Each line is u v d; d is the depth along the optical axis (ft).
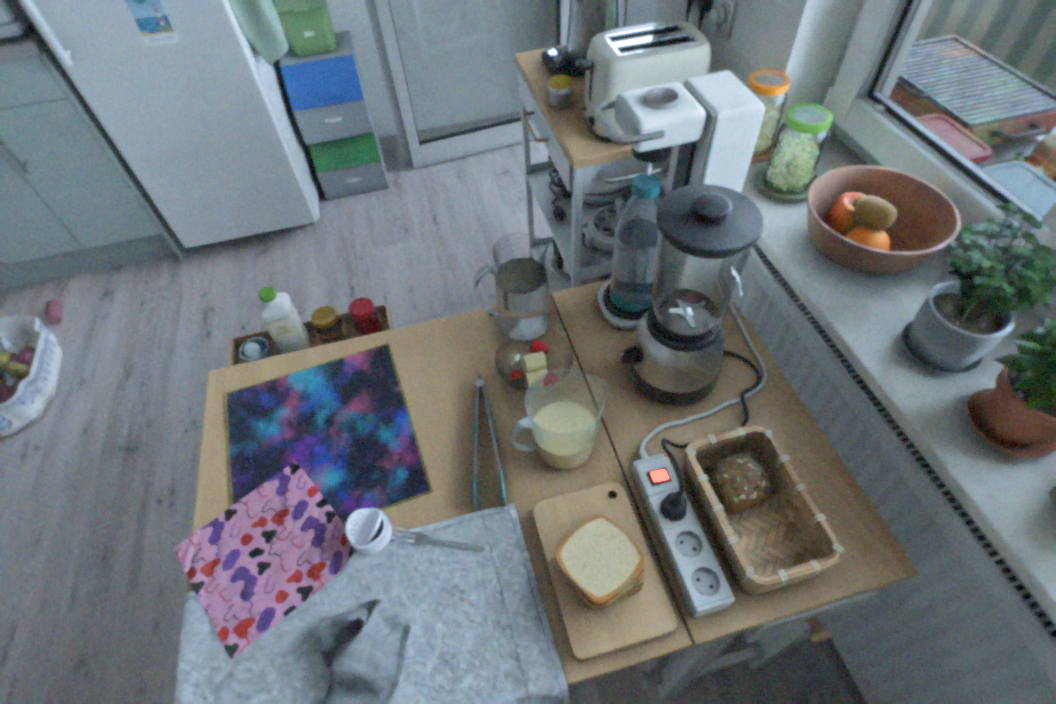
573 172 4.570
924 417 2.779
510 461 3.219
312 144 8.329
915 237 3.397
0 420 6.171
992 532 2.456
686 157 3.027
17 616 5.224
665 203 2.664
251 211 7.751
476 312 3.926
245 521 3.067
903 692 3.701
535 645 2.626
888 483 3.363
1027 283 2.435
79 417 6.552
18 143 6.468
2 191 6.808
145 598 5.268
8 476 6.123
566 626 2.614
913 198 3.426
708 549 2.728
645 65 4.086
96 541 5.629
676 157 3.190
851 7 3.796
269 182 7.507
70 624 5.159
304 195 7.779
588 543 2.682
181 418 6.476
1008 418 2.536
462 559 2.883
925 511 3.128
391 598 2.785
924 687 3.491
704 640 2.616
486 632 2.670
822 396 3.787
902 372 2.944
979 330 2.728
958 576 3.007
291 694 2.555
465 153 9.289
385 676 2.532
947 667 3.241
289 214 7.931
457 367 3.644
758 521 2.918
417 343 3.783
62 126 6.453
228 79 6.467
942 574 3.132
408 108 8.428
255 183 7.469
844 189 3.556
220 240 7.962
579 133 4.623
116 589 5.332
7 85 6.031
